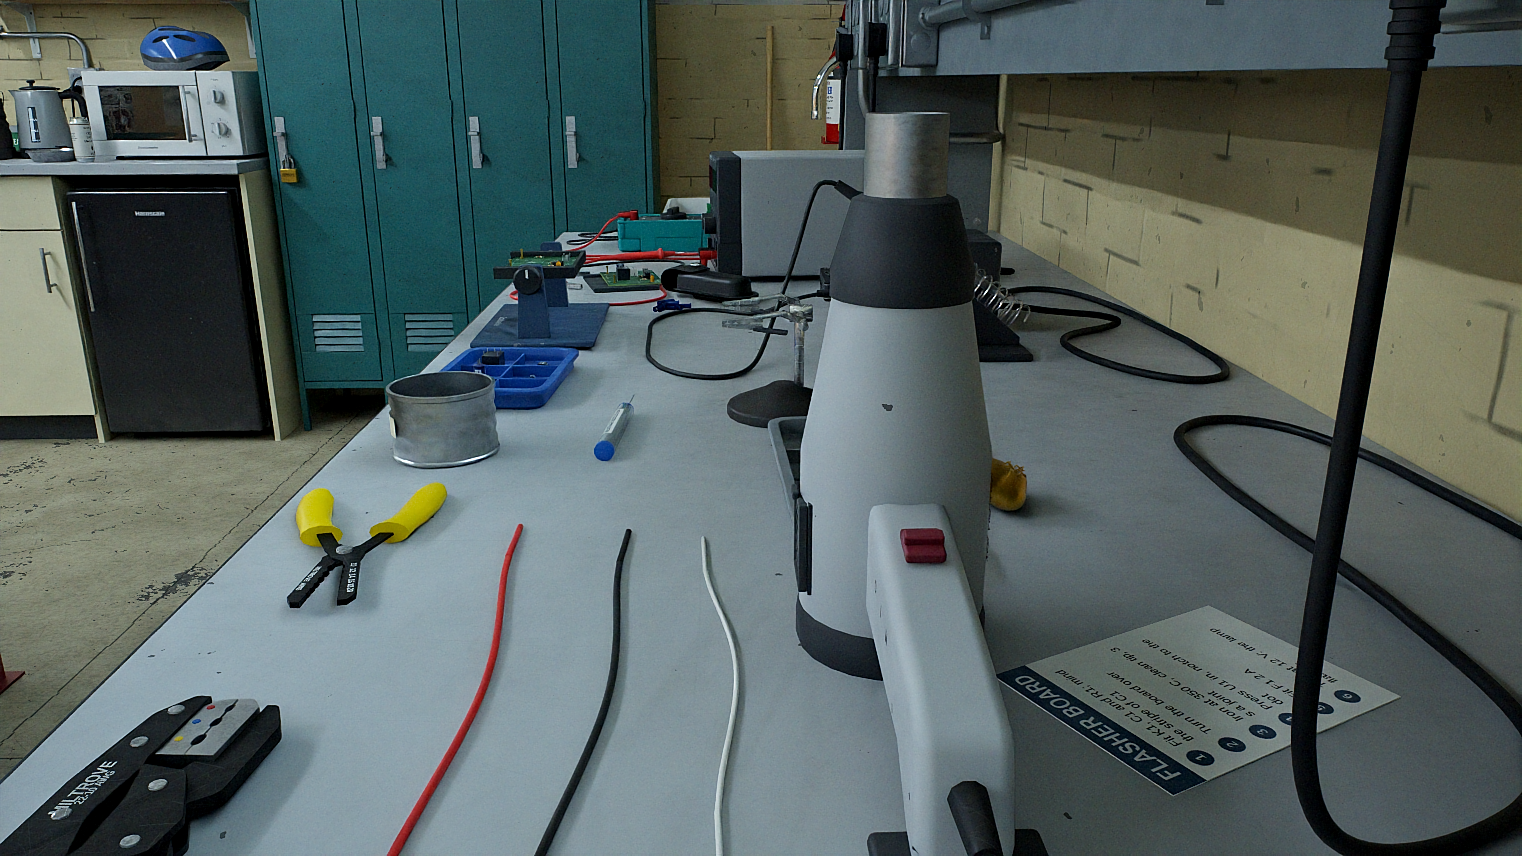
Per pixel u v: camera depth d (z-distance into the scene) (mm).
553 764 434
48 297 3551
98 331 3587
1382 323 810
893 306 456
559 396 936
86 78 3446
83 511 3130
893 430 463
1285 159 946
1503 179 683
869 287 458
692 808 407
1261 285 991
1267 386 964
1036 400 923
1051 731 455
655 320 1214
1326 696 479
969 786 356
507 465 769
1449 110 733
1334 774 427
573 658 513
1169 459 780
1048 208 1635
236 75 3489
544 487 728
